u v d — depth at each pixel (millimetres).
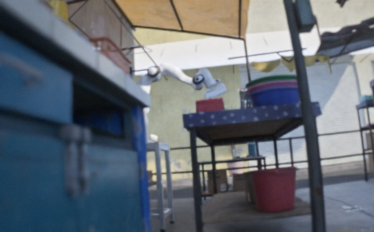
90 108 1095
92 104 1032
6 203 381
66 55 578
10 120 439
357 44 5316
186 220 2703
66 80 605
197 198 1369
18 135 432
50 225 482
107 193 751
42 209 468
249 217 1375
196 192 1375
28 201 434
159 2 4085
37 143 482
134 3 4206
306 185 4802
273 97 1435
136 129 1074
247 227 2180
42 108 509
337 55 5626
